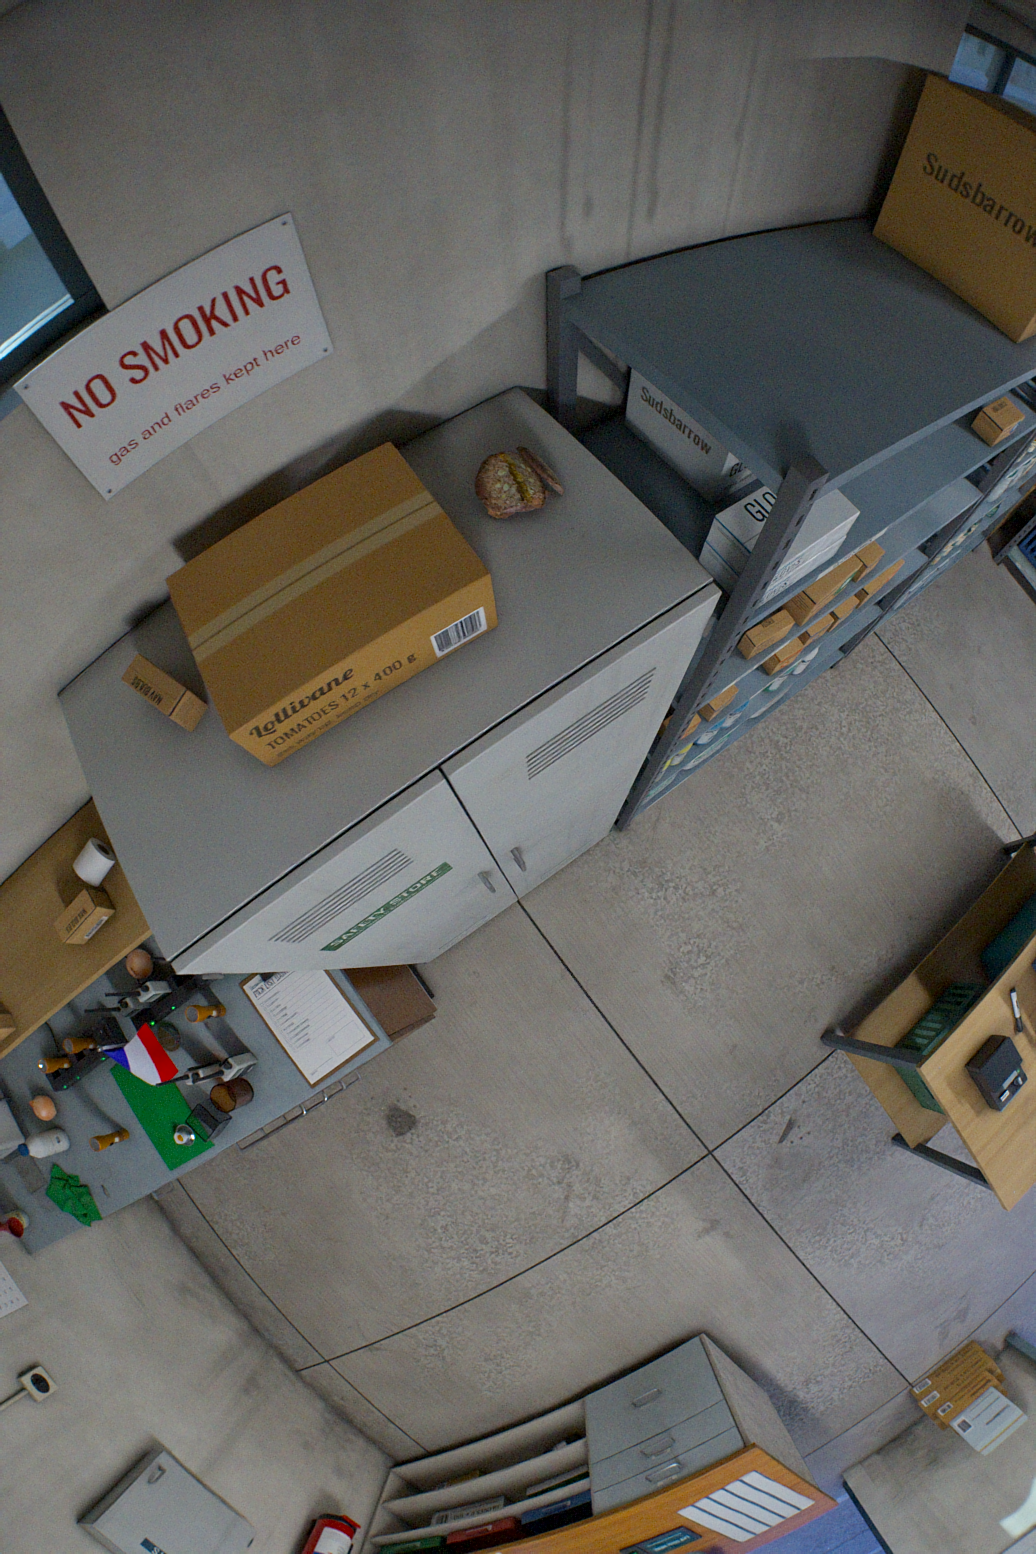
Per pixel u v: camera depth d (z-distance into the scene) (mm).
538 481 796
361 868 814
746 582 827
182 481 658
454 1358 1983
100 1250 1608
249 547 679
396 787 732
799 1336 1973
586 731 944
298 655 644
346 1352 1976
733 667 1324
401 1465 1775
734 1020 2356
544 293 737
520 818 1182
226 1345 1748
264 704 632
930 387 689
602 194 609
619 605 784
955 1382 1657
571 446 847
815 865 2497
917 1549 835
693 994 2384
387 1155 2232
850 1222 2117
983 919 2239
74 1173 1371
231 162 346
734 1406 1387
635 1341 2005
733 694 1613
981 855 2492
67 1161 1379
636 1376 1830
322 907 841
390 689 755
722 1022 2356
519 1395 1927
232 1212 2142
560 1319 2042
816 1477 1676
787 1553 1456
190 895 701
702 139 566
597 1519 1036
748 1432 1236
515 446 848
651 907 2467
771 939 2430
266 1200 2164
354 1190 2190
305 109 332
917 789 2568
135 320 434
